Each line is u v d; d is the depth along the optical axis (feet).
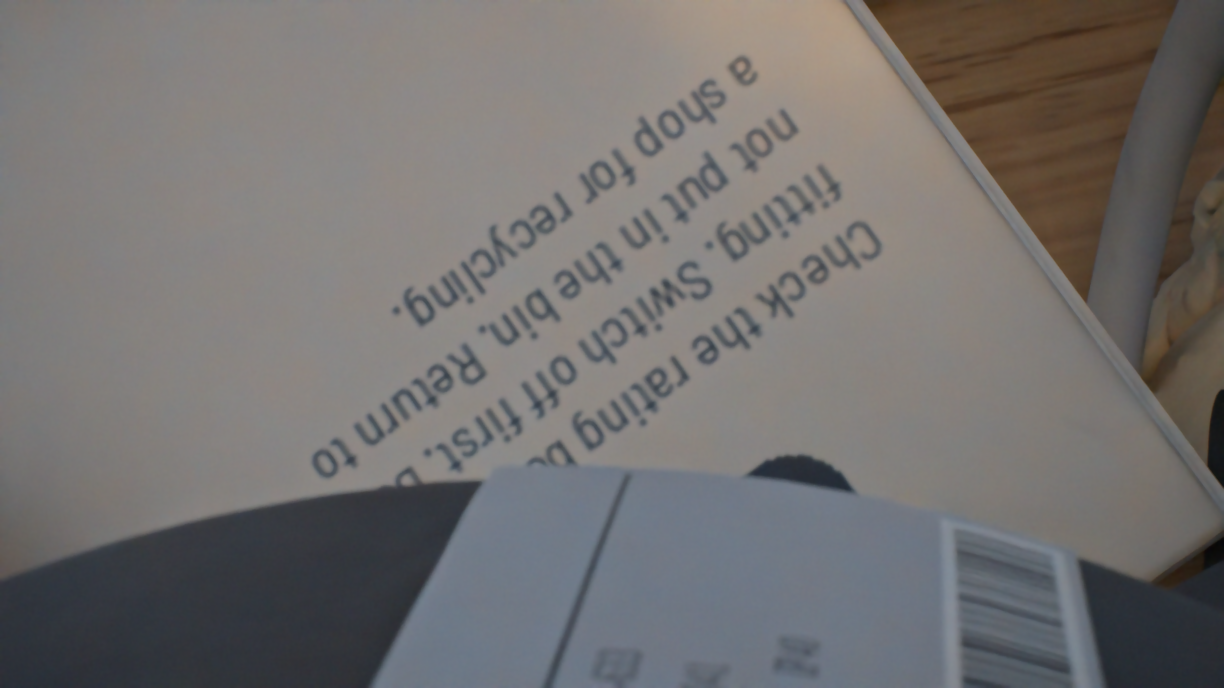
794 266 0.549
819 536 0.210
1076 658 0.195
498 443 0.555
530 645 0.183
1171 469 0.538
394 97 0.560
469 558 0.201
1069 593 0.211
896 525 0.217
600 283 0.553
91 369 0.567
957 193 0.546
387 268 0.559
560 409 0.553
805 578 0.200
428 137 0.559
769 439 0.548
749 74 0.552
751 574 0.199
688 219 0.552
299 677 0.183
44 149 0.570
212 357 0.563
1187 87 0.845
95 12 0.569
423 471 0.556
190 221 0.565
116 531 0.565
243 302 0.563
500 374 0.555
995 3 1.129
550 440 0.553
